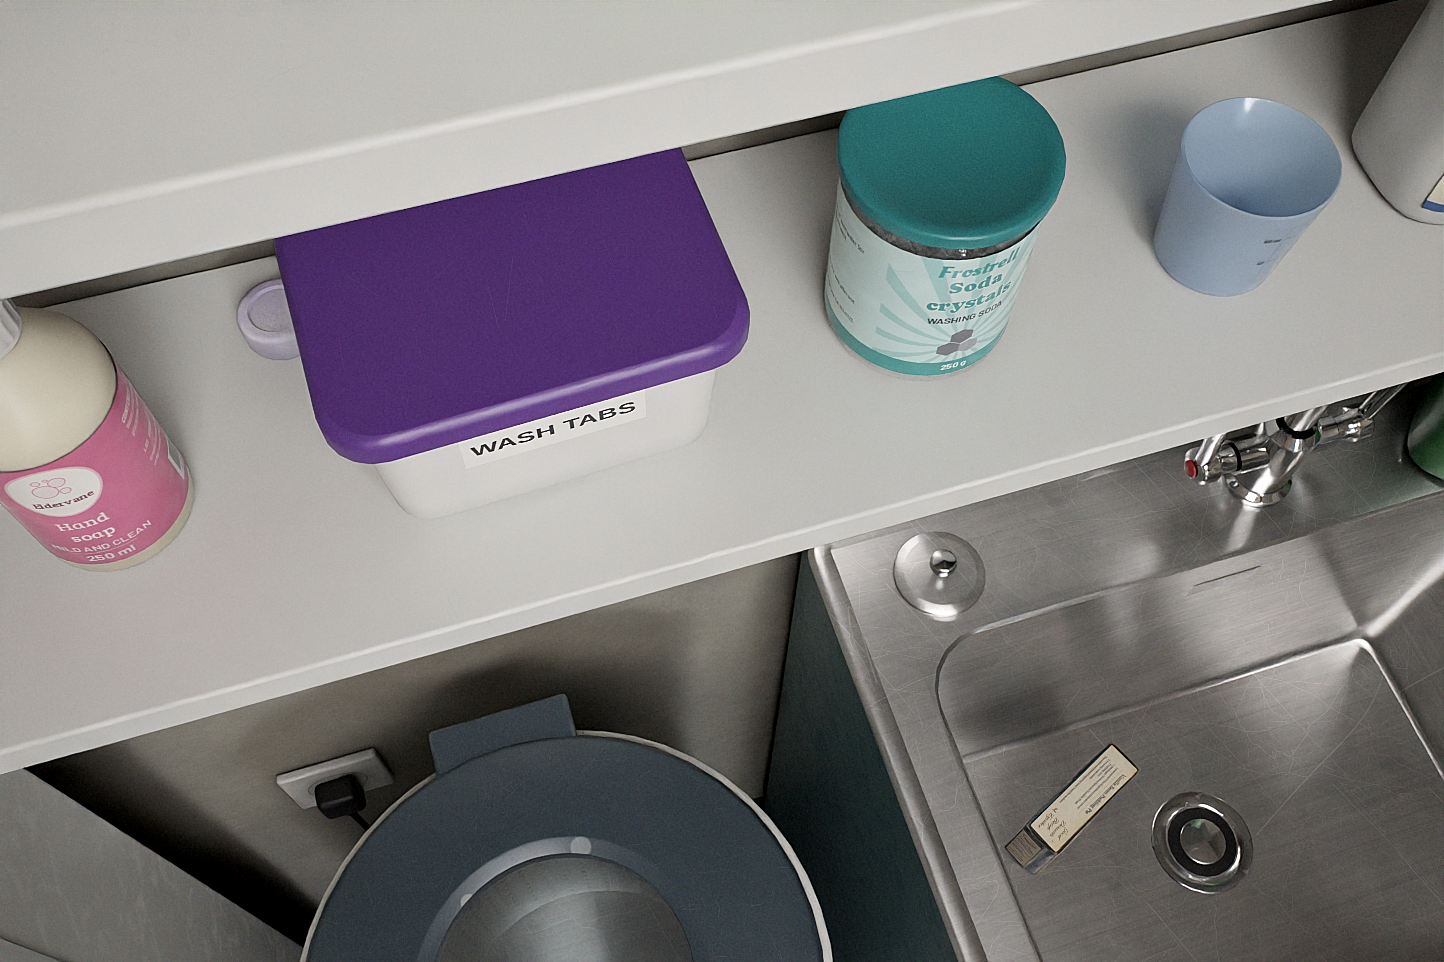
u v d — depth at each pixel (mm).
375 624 514
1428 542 1127
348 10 251
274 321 561
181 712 504
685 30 250
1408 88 585
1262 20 670
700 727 1378
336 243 489
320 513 536
